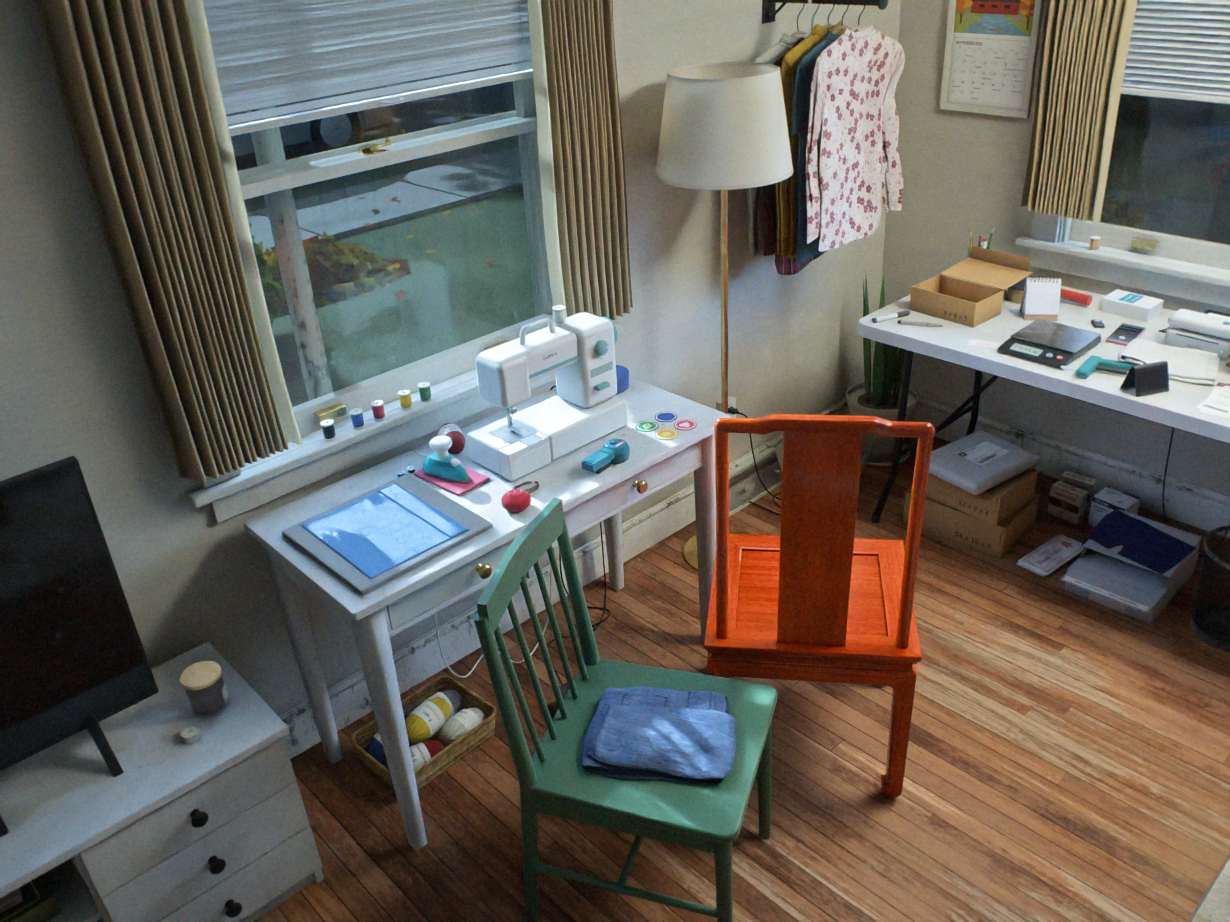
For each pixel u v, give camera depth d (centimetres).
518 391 236.3
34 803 191.6
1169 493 340.1
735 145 258.3
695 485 274.3
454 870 233.2
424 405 257.5
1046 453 369.3
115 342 203.2
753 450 373.1
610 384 256.1
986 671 281.9
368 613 200.8
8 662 184.6
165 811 194.6
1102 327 303.8
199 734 205.0
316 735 271.0
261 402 221.0
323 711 256.7
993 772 249.5
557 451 246.8
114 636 197.6
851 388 391.3
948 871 225.1
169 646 233.7
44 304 191.6
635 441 254.8
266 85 204.4
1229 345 276.0
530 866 207.4
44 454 200.5
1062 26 304.3
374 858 237.4
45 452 200.5
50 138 183.1
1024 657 285.9
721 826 184.1
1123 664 280.7
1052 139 319.4
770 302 351.2
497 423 250.9
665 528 348.8
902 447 388.5
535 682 199.2
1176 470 336.9
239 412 218.5
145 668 204.5
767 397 368.6
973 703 271.1
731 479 366.2
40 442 199.3
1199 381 266.7
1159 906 213.5
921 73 351.7
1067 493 341.1
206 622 238.5
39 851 181.2
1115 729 259.4
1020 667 282.4
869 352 381.7
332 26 209.9
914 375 401.8
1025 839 231.3
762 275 343.2
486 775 258.7
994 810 239.2
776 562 256.3
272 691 258.3
